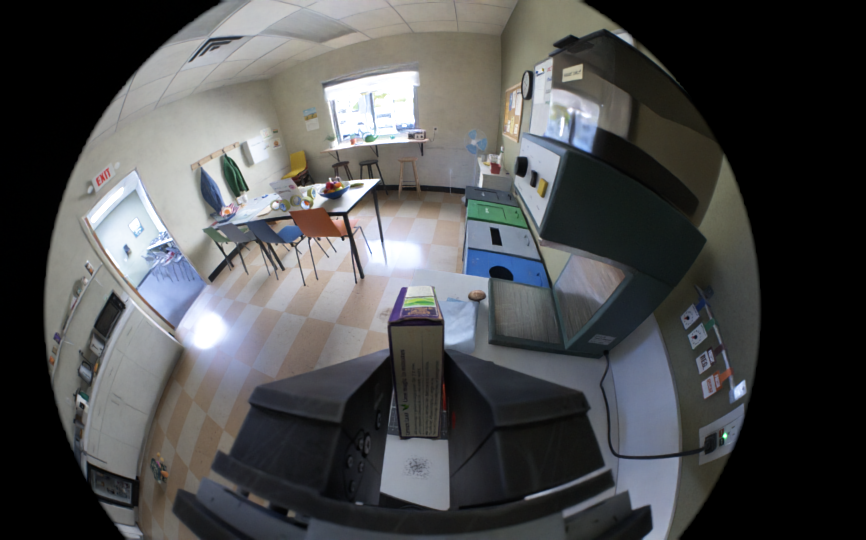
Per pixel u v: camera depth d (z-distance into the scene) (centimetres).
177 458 82.5
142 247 292.7
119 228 181.4
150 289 273.9
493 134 217.6
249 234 202.0
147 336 104.6
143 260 307.5
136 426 70.1
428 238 230.4
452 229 240.4
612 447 23.8
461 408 6.4
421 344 9.4
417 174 294.5
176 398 120.1
